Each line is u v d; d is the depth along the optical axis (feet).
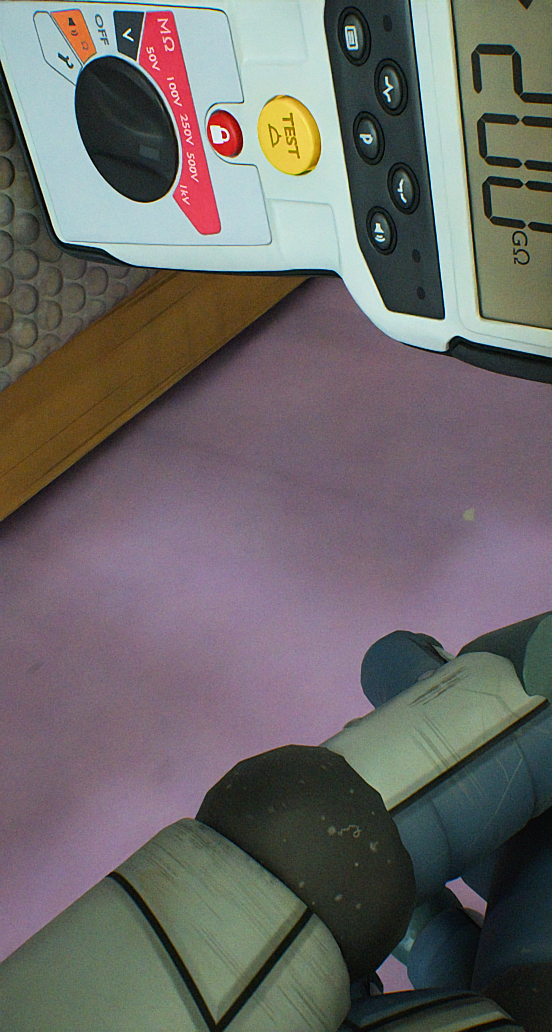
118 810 0.804
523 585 0.883
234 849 0.294
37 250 1.044
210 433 1.204
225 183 0.814
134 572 1.035
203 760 0.822
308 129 0.721
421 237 0.711
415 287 0.738
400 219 0.715
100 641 0.966
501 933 0.330
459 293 0.709
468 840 0.322
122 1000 0.257
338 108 0.702
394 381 1.190
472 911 0.519
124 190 0.891
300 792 0.305
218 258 0.872
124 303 1.143
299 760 0.318
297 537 1.012
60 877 0.769
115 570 1.045
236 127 0.773
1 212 1.004
